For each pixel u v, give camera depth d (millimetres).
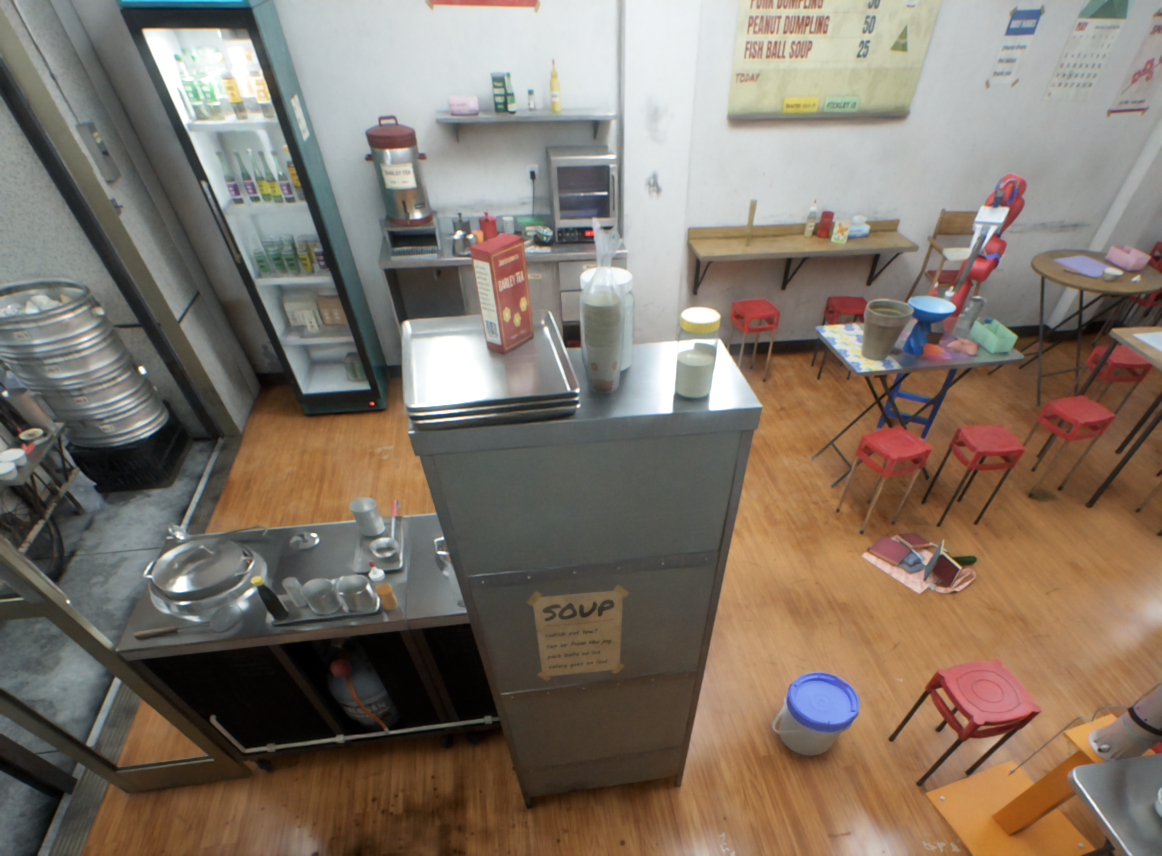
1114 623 2964
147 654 1754
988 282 4607
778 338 4692
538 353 1134
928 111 3697
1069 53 3581
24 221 2920
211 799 2321
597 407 1068
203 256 3688
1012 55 3546
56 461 3248
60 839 2209
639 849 2216
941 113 3715
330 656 2123
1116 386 4494
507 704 1719
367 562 1968
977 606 3027
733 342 4659
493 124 3419
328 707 2132
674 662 1686
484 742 2495
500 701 1695
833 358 4727
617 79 3353
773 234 4089
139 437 3393
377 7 2998
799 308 4532
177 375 3580
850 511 3502
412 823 2269
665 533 1291
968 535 3378
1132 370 3794
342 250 3544
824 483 3674
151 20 2566
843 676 2736
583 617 1466
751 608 2999
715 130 3603
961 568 2981
